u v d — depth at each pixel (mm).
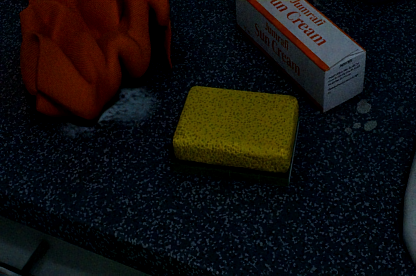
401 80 648
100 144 618
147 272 552
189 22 740
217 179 578
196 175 583
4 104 667
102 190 579
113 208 564
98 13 683
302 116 624
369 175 568
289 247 524
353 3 742
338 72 609
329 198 554
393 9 729
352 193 556
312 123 617
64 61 604
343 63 607
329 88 612
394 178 564
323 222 538
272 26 657
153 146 611
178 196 568
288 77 660
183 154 574
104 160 604
